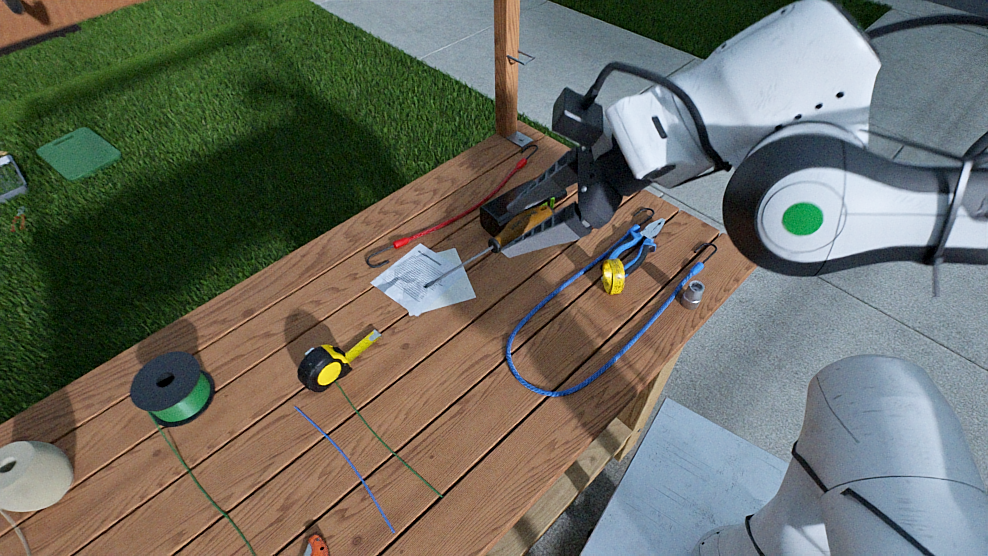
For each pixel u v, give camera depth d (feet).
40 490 2.187
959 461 1.214
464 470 2.368
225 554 2.162
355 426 2.518
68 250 7.362
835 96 1.273
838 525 1.274
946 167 1.031
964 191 1.007
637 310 2.936
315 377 2.501
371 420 2.536
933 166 1.042
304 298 3.039
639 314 2.904
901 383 1.351
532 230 1.777
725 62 1.327
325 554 2.117
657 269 3.114
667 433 2.597
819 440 1.419
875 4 12.015
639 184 1.597
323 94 9.909
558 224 1.663
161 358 2.578
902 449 1.243
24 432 2.535
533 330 2.853
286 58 10.937
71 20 1.774
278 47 11.167
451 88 10.015
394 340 2.834
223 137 9.164
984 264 1.052
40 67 10.956
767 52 1.259
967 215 1.017
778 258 1.174
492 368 2.714
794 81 1.250
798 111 1.306
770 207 1.126
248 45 11.298
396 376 2.690
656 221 3.289
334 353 2.561
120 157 8.760
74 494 2.335
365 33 11.554
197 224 7.725
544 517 4.221
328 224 7.649
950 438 1.251
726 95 1.331
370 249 3.281
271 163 8.636
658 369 2.697
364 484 2.329
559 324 2.875
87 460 2.437
